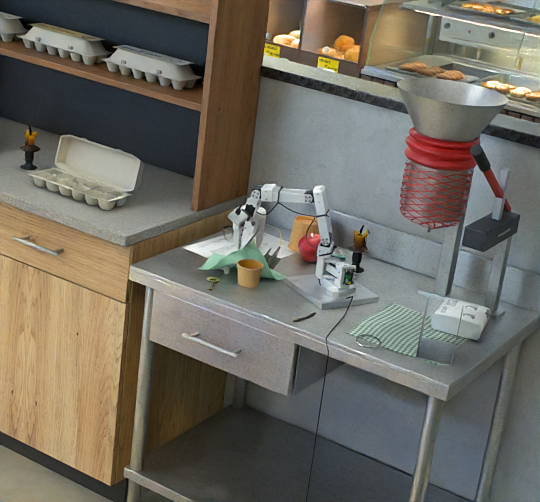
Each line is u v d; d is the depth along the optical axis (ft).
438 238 10.470
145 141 11.980
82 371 10.751
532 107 16.302
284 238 11.014
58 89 12.463
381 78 17.412
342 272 9.599
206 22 10.287
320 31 18.458
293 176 11.158
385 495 10.737
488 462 10.465
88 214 10.369
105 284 10.336
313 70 11.097
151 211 10.656
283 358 9.280
